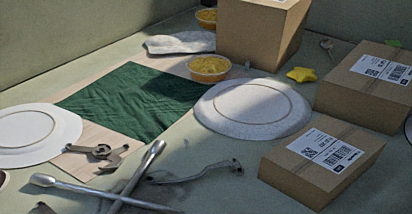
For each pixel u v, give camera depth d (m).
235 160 0.835
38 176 0.789
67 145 0.880
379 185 0.815
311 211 0.762
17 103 1.015
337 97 0.935
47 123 0.923
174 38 1.254
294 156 0.765
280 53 1.089
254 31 1.060
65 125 0.930
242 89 1.046
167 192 0.795
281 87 1.057
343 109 0.950
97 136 0.918
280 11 0.981
